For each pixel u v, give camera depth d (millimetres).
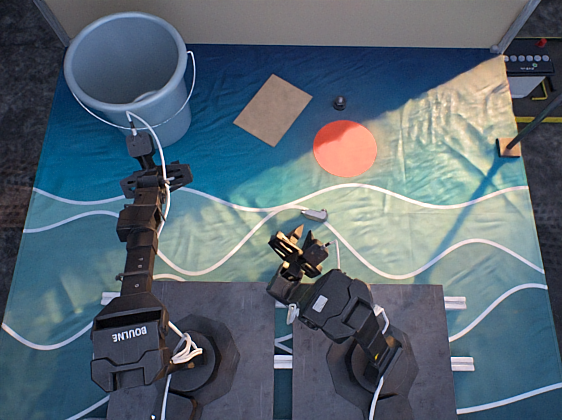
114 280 1074
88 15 1215
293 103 1247
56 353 1015
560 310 1871
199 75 1281
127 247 687
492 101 1260
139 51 1117
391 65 1300
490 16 1201
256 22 1233
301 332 1001
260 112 1236
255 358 981
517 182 1174
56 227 1119
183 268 1086
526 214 1143
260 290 1033
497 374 1008
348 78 1282
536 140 2153
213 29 1261
